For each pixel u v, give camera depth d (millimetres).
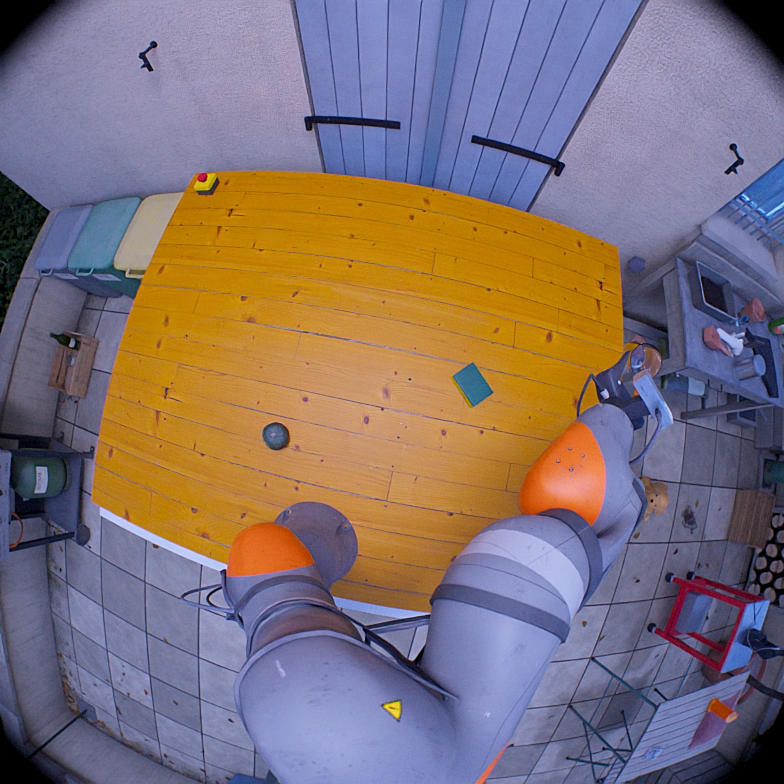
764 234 785
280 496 910
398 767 117
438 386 960
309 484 917
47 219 1395
